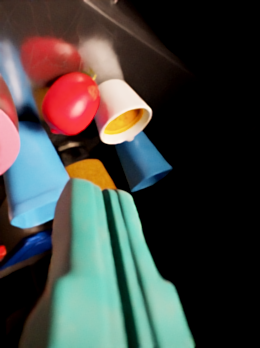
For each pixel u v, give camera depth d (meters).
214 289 2.063
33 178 0.179
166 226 2.489
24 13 0.133
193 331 2.354
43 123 0.231
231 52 1.184
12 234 0.350
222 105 1.239
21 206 0.167
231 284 1.960
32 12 0.134
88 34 0.163
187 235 2.315
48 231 0.298
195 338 2.348
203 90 1.305
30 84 0.178
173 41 1.461
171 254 2.475
